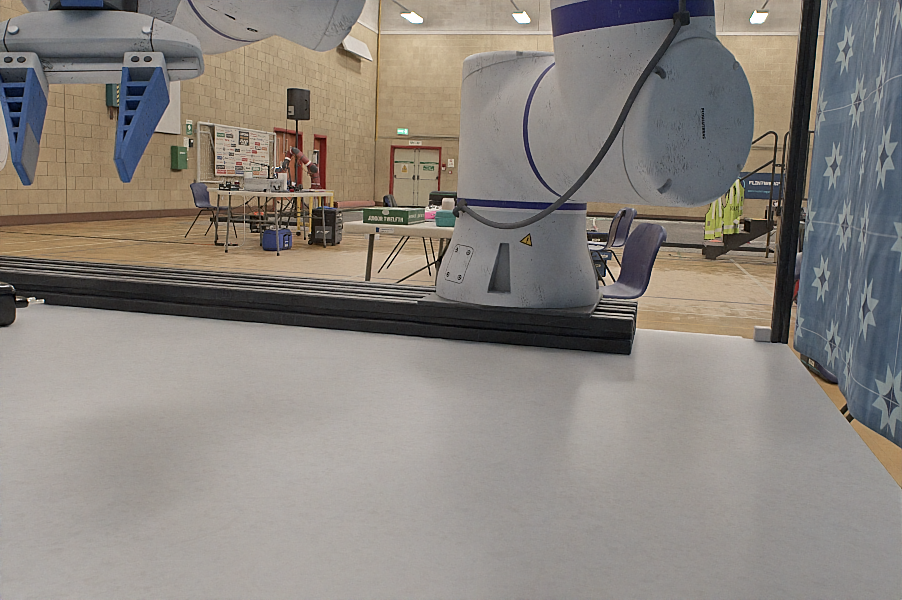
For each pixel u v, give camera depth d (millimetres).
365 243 12353
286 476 512
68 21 475
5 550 398
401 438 597
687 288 8327
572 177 853
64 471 505
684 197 782
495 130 927
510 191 944
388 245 12160
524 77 911
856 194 830
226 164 19017
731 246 11975
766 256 12762
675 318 6327
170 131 16832
